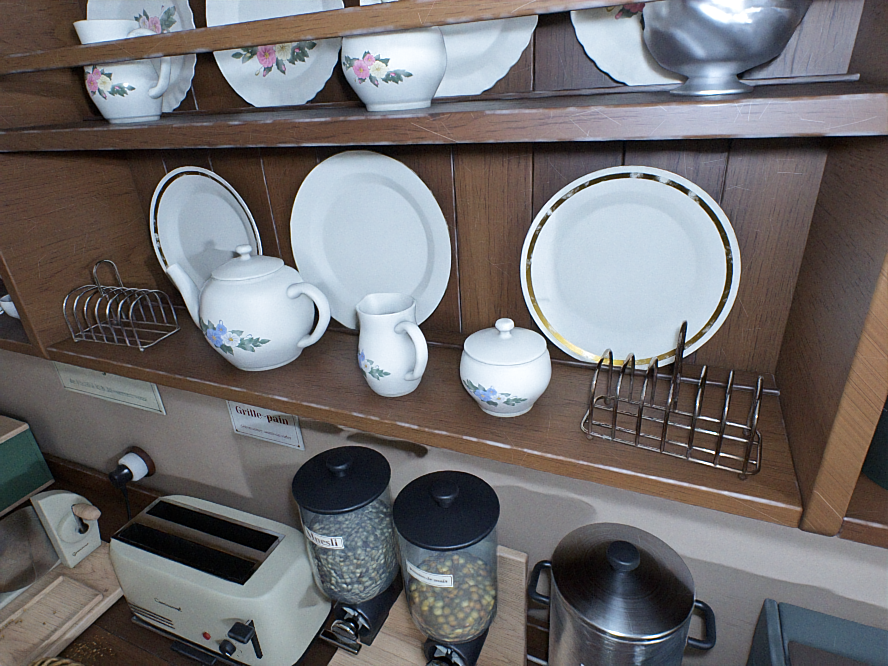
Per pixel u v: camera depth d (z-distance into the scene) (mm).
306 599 912
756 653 621
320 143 439
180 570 893
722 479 438
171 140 503
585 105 351
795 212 509
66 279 780
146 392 1121
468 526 621
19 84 696
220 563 944
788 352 527
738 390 554
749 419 479
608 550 598
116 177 830
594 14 484
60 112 745
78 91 763
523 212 617
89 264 808
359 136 422
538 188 598
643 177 533
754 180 511
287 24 406
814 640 569
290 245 780
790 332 530
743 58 346
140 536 1018
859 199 374
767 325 562
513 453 495
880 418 411
